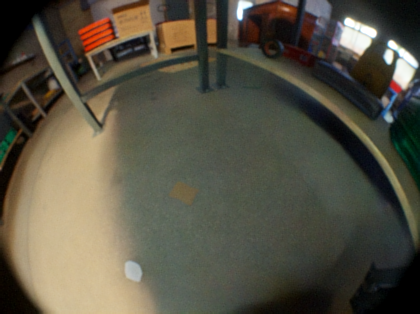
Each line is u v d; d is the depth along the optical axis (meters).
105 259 0.205
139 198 0.309
